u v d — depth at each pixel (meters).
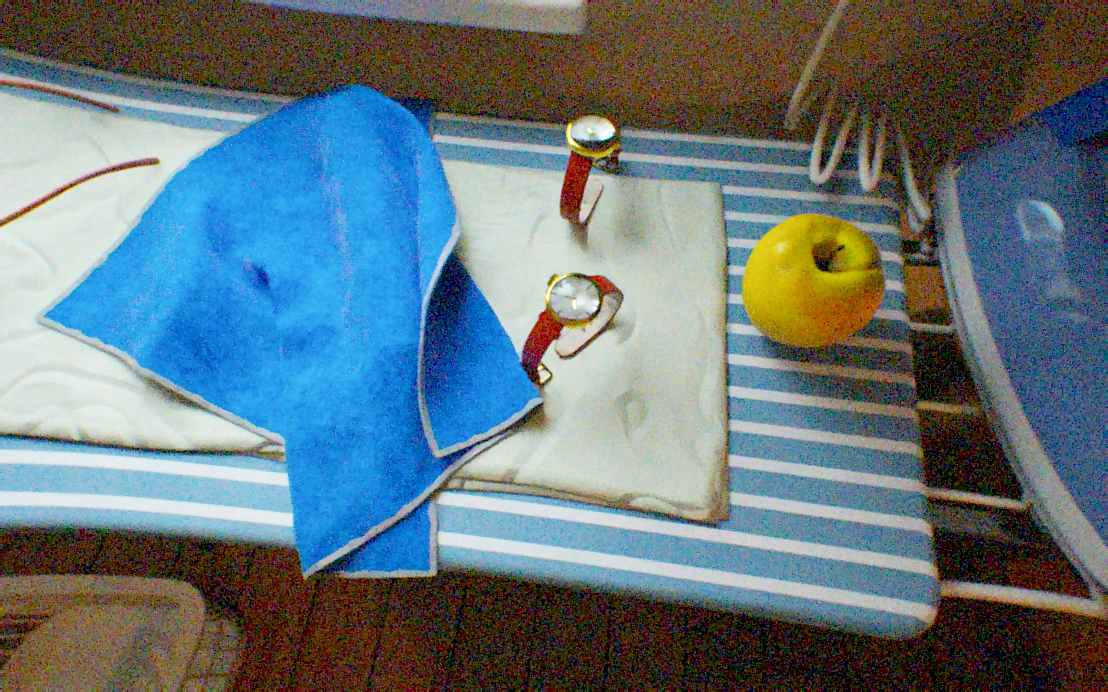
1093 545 0.349
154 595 0.957
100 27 0.569
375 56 0.542
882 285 0.343
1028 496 0.371
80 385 0.400
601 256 0.430
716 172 0.458
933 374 1.003
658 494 0.365
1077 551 0.357
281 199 0.451
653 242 0.432
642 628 1.120
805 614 0.344
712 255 0.427
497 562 0.356
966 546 0.850
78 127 0.480
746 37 0.477
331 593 1.154
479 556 0.357
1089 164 0.374
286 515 0.369
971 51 0.471
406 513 0.358
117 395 0.397
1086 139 0.375
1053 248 0.365
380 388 0.362
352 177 0.412
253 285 0.422
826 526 0.360
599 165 0.460
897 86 0.502
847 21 0.456
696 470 0.370
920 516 0.361
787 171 0.457
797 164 0.459
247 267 0.423
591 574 0.353
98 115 0.485
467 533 0.362
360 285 0.385
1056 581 1.146
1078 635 1.118
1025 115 0.520
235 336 0.396
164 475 0.380
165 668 1.115
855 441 0.379
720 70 0.507
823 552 0.355
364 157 0.418
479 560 0.357
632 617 1.127
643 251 0.430
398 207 0.413
